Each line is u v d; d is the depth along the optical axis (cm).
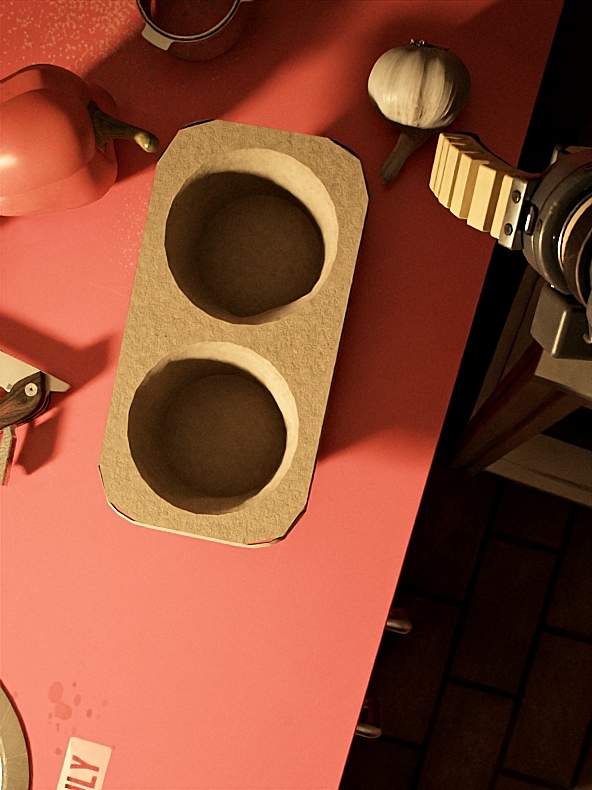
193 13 64.8
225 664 66.0
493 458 117.5
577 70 146.0
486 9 63.0
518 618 149.4
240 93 64.7
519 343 133.4
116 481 61.4
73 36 65.6
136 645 66.5
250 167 61.4
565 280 39.3
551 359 66.1
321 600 65.2
